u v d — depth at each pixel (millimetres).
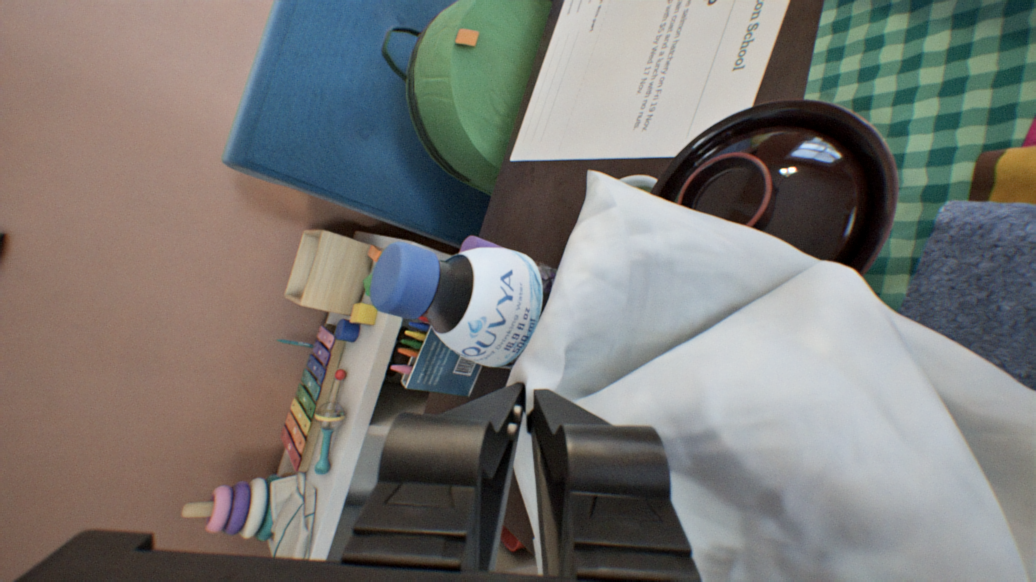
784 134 217
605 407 146
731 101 332
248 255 959
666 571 70
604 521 79
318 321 1065
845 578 129
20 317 774
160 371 901
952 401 156
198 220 899
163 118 843
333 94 700
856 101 268
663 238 172
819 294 157
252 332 987
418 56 618
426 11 762
